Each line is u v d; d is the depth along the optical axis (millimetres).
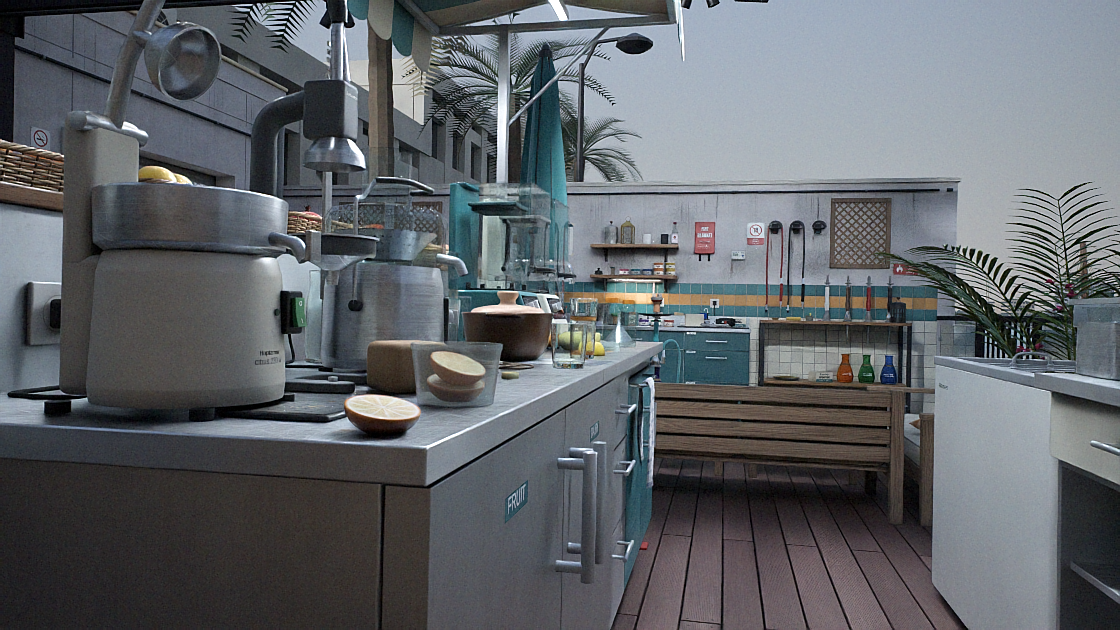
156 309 792
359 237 1116
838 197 6980
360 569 703
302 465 694
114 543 755
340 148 1121
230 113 7228
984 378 2381
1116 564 1782
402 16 3120
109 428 737
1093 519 1791
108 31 5812
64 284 875
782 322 6715
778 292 7076
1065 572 1802
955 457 2659
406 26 3164
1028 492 2027
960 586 2581
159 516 746
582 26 3245
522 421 988
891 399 3913
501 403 992
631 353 2270
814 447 3989
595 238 7426
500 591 921
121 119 907
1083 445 1658
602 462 1304
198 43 914
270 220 861
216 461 711
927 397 6817
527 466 1035
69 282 873
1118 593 1592
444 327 1447
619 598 2229
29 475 775
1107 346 1645
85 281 869
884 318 6891
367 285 1325
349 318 1328
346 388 1066
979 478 2410
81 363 869
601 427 1660
